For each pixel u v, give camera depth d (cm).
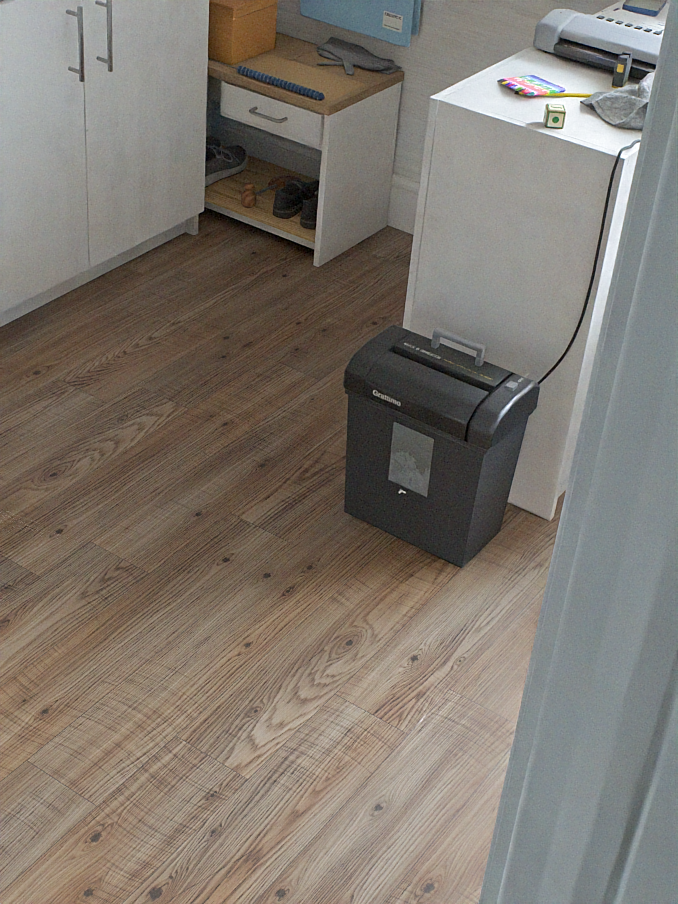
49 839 214.1
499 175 259.4
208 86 408.1
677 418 27.6
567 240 257.2
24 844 213.0
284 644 253.3
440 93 262.4
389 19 359.9
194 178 369.2
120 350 331.1
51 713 235.3
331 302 357.8
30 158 314.8
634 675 30.8
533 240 261.4
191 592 262.9
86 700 238.3
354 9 364.6
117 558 269.3
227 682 244.4
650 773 32.0
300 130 354.6
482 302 274.4
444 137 262.6
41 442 298.4
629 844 33.5
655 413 28.1
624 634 30.8
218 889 209.0
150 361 328.1
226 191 390.0
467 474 261.9
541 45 283.9
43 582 262.0
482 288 273.0
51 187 324.3
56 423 304.6
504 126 254.2
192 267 367.4
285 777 227.8
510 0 345.9
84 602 258.4
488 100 261.1
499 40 352.4
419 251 278.0
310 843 217.3
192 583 265.0
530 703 35.1
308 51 377.4
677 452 27.8
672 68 25.7
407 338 271.7
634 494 29.3
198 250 375.5
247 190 379.5
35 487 285.5
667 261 26.6
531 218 259.6
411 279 282.1
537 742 34.5
